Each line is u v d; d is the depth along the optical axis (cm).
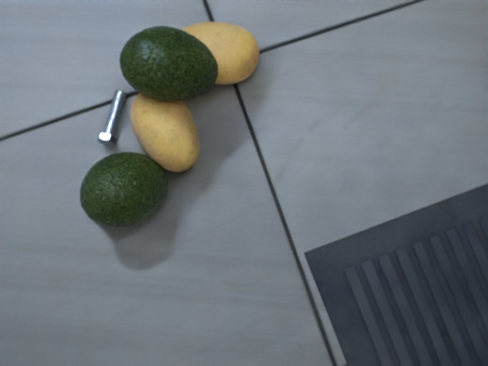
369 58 92.2
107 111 92.0
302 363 85.4
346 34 92.9
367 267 86.7
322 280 86.8
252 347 86.0
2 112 92.5
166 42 81.1
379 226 87.8
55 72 93.2
